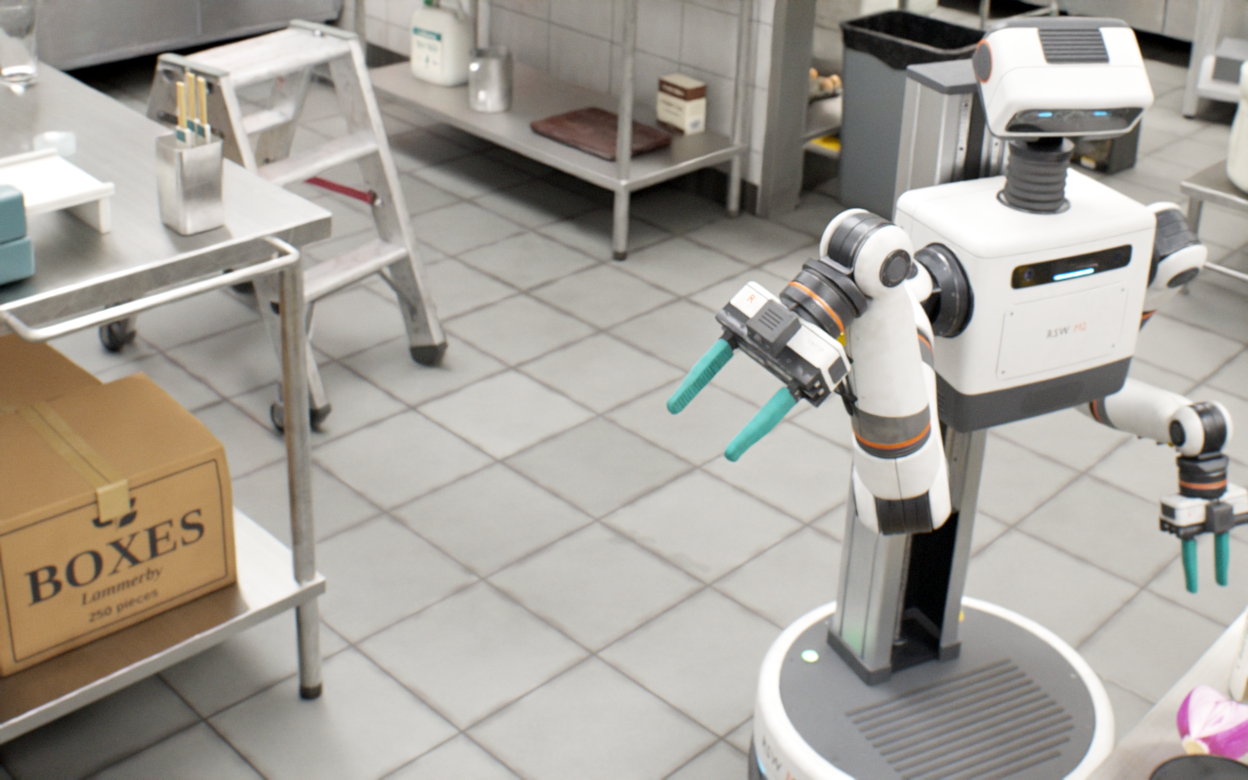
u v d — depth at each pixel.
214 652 2.561
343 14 5.962
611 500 3.103
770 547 2.969
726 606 2.779
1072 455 3.352
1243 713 1.296
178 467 2.248
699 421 3.432
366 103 3.520
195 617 2.286
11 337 2.643
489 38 5.363
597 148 4.401
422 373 3.577
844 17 5.325
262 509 2.993
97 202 2.092
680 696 2.530
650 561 2.905
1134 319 1.928
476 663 2.584
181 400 3.382
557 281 4.110
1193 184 4.118
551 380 3.580
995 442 3.396
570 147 4.427
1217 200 4.067
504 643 2.642
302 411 2.300
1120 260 1.877
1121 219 1.868
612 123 4.621
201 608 2.308
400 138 5.128
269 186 2.312
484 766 2.342
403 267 3.577
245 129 3.575
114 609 2.222
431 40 4.895
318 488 3.080
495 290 4.035
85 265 2.002
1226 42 5.927
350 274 3.404
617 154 4.174
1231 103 5.996
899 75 4.475
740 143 4.525
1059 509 3.138
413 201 4.600
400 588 2.776
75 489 2.150
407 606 2.726
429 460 3.211
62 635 2.168
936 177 1.971
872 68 4.539
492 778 2.317
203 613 2.297
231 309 3.835
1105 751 2.071
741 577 2.868
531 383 3.561
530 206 4.612
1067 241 1.824
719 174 4.703
